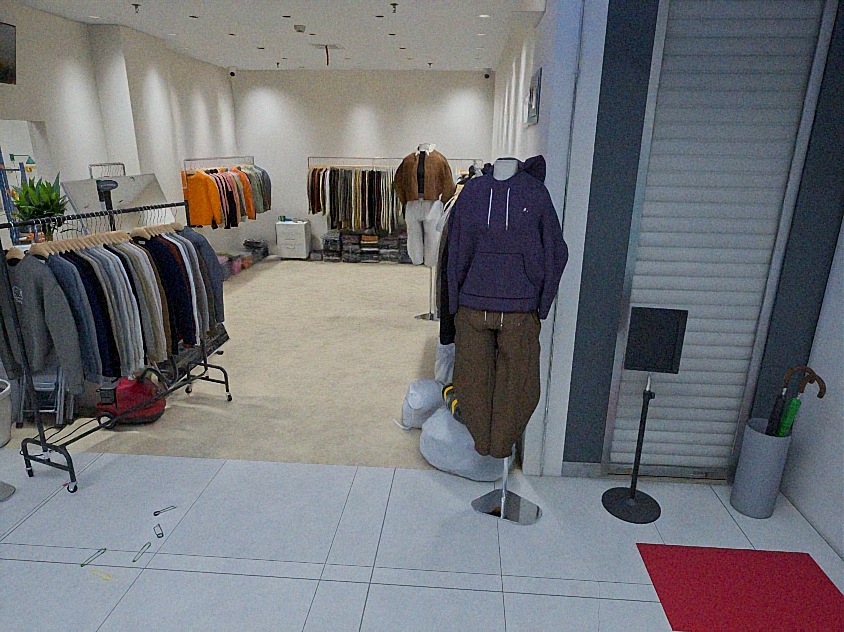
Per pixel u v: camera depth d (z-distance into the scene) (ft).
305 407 13.017
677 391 9.909
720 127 8.538
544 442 10.179
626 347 8.826
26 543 8.534
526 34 12.526
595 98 8.394
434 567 8.152
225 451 11.130
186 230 11.760
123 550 8.413
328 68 26.721
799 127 8.396
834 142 8.337
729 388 9.825
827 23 7.929
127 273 10.011
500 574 8.035
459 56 22.561
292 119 28.162
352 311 20.462
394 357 16.120
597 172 8.718
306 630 7.074
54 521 9.032
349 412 12.802
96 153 17.851
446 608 7.435
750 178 8.730
